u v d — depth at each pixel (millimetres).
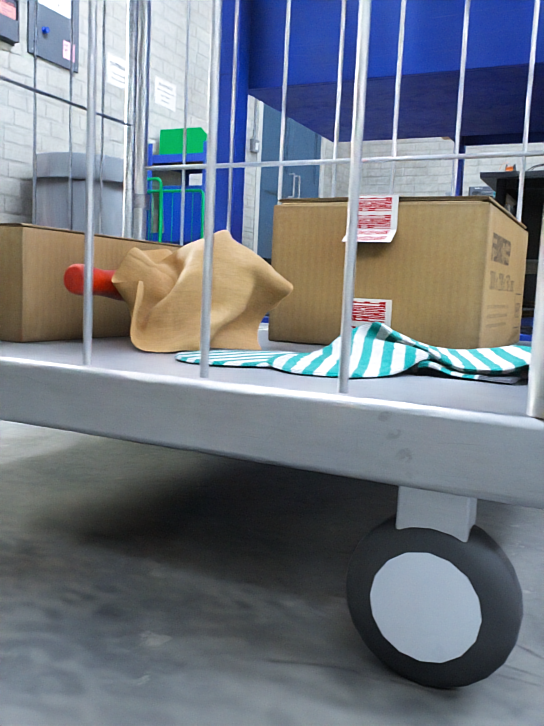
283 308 744
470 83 1171
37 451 912
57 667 408
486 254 652
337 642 452
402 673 408
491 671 388
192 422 423
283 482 819
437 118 1409
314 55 1205
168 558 577
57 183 2984
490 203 655
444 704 389
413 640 398
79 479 793
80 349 570
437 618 390
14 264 595
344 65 1183
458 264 662
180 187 3905
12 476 793
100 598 499
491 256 673
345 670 419
